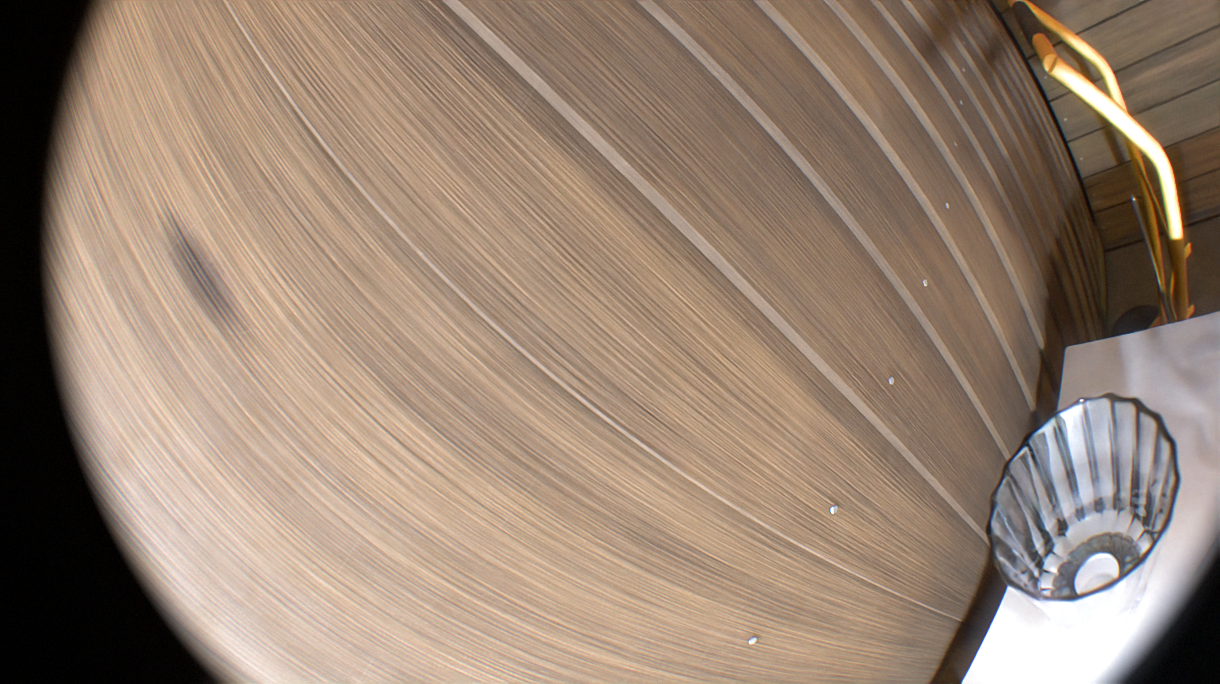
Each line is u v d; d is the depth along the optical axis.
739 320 0.255
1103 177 0.965
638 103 0.248
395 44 0.190
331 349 0.150
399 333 0.169
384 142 0.177
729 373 0.241
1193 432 0.149
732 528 0.223
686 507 0.214
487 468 0.171
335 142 0.163
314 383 0.141
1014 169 0.567
